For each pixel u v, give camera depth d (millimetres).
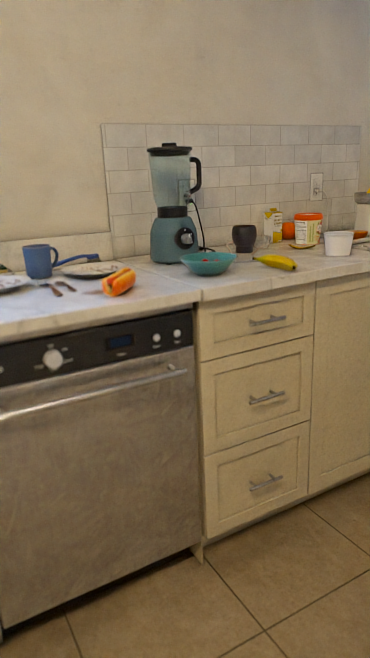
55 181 1634
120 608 1441
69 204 1675
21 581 1255
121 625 1386
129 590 1502
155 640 1337
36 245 1523
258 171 2014
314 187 2178
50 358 1119
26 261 1471
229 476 1539
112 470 1308
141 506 1386
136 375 1272
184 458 1420
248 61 1874
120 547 1386
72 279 1464
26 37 1489
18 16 1466
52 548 1276
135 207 1791
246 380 1475
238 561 1595
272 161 2036
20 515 1208
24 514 1213
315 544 1653
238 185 1984
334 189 2241
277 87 1965
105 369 1223
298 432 1636
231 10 1789
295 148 2077
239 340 1414
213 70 1813
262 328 1455
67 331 1154
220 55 1812
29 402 1147
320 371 1615
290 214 2152
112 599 1472
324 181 2200
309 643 1311
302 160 2111
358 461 1841
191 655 1292
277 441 1597
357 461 1838
